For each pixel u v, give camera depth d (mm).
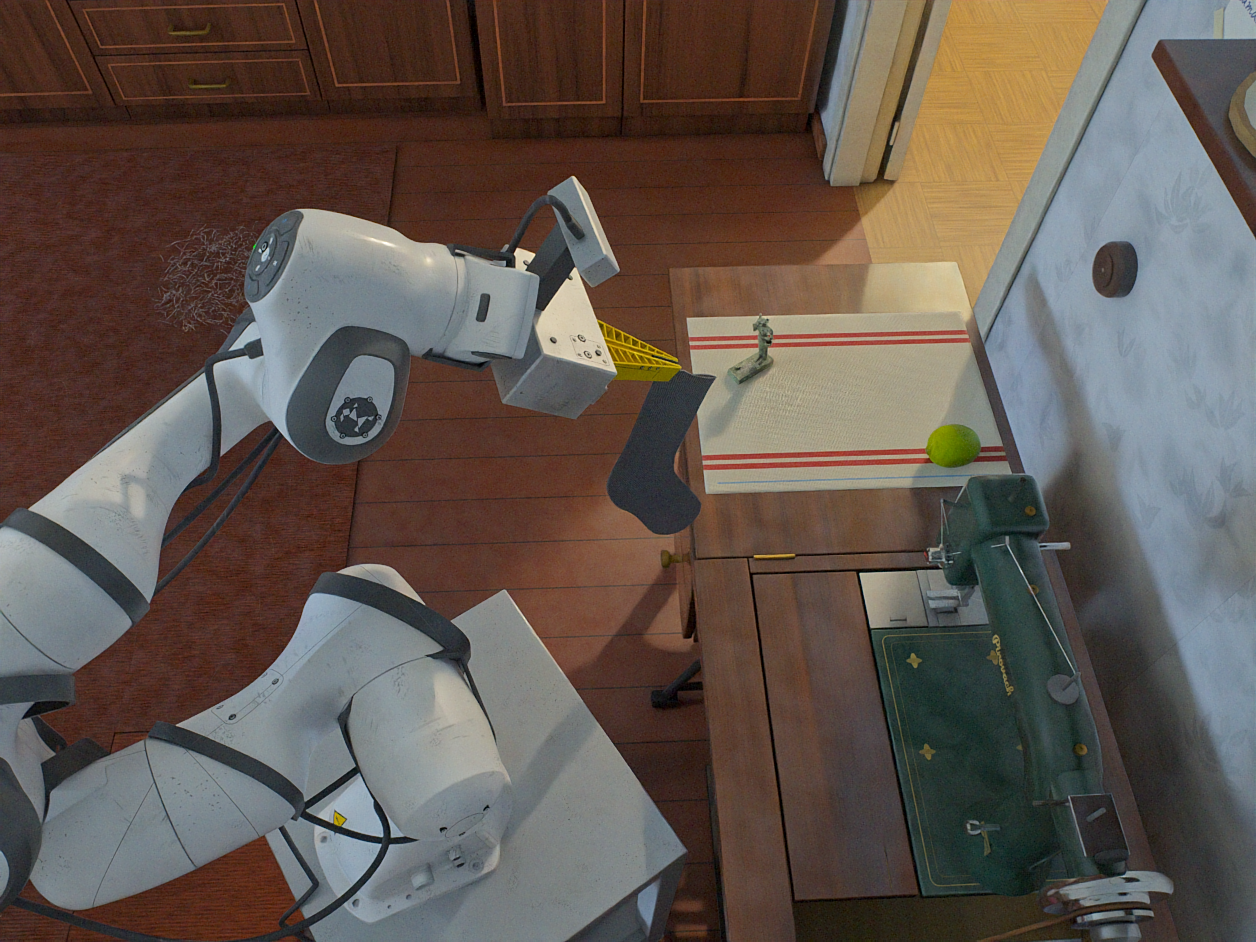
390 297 705
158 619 1990
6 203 2664
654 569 2064
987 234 2620
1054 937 1168
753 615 1174
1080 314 1381
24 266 2533
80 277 2512
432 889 1073
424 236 2604
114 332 2410
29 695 653
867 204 2681
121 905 1693
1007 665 931
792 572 1208
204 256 2554
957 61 3042
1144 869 1016
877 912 1183
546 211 2659
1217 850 1106
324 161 2761
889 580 1198
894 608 1178
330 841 1100
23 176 2725
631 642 1974
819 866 1018
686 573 1339
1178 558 1168
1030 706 896
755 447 1307
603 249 725
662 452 1046
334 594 853
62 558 657
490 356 754
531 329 782
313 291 677
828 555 1219
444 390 2322
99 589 669
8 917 1680
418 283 719
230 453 2214
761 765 1075
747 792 1059
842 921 1178
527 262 829
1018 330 1581
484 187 2711
